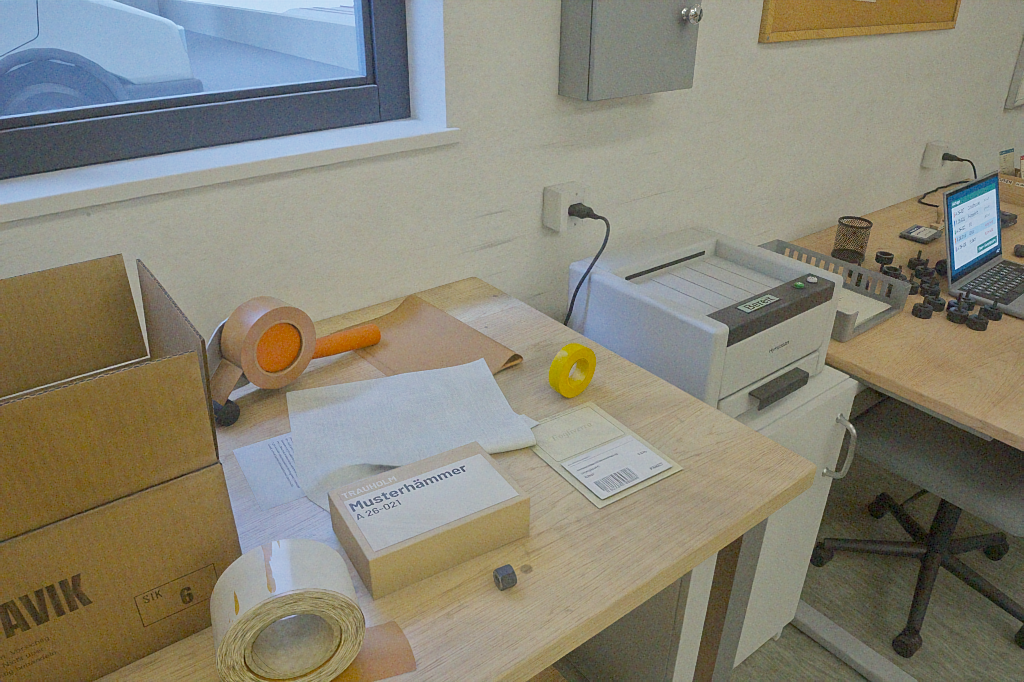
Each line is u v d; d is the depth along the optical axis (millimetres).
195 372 533
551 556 723
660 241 1436
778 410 1281
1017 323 1546
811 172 1920
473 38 1161
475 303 1238
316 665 579
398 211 1197
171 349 641
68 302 675
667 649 1352
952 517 1740
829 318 1315
